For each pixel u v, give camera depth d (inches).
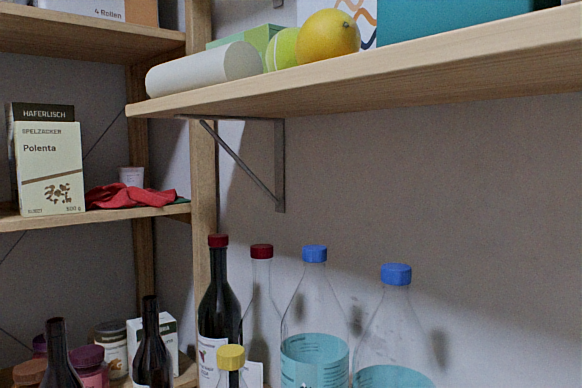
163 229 46.29
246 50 20.38
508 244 18.23
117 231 46.64
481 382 19.65
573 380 16.72
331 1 19.71
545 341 17.39
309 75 13.69
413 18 12.49
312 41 15.26
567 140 16.24
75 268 44.32
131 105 25.85
